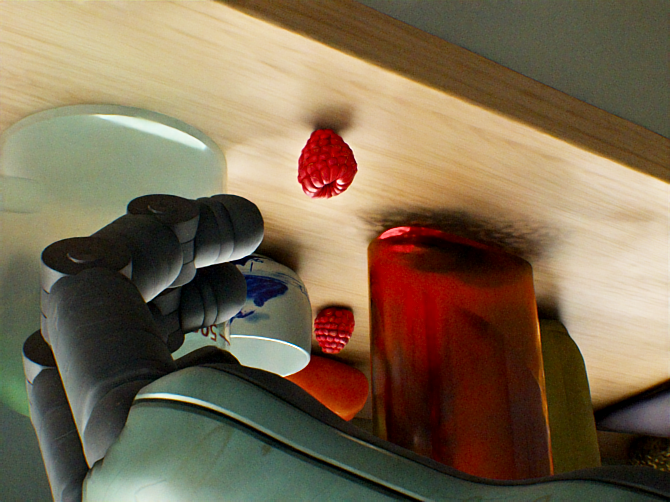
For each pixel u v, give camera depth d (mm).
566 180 450
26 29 340
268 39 348
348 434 168
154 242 240
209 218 257
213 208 260
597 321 621
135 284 232
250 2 337
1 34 342
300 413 170
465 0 426
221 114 392
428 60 382
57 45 348
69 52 352
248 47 352
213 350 289
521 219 485
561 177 447
